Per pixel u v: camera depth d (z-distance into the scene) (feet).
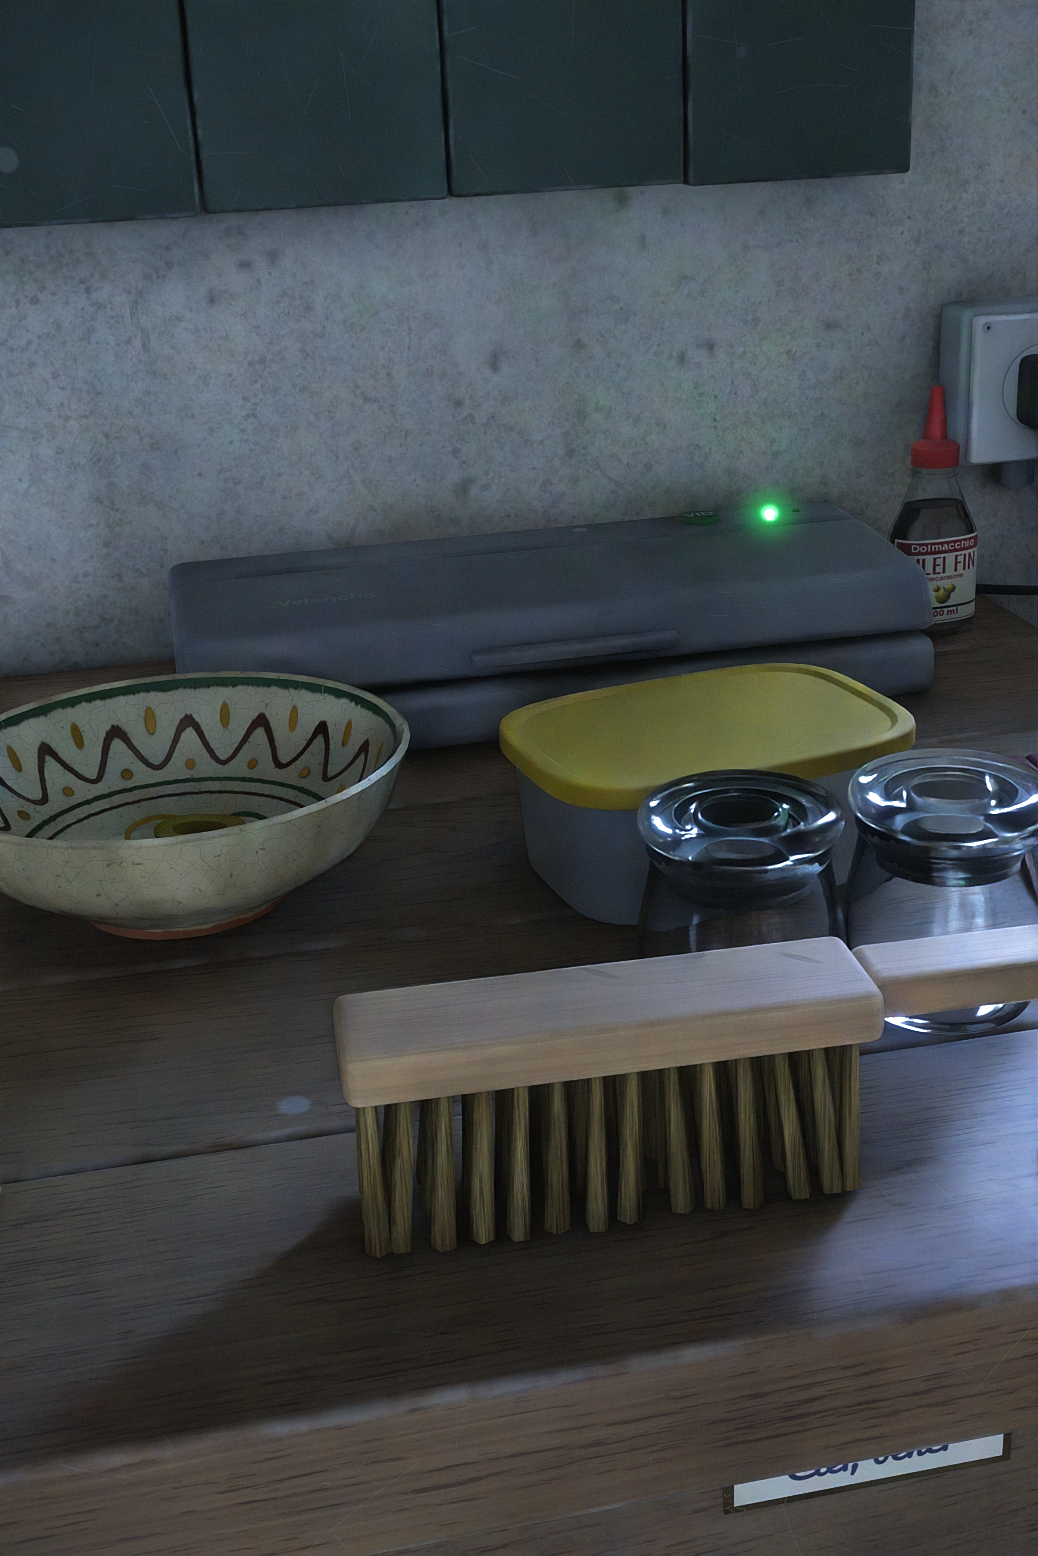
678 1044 1.597
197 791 2.556
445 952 2.206
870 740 2.256
